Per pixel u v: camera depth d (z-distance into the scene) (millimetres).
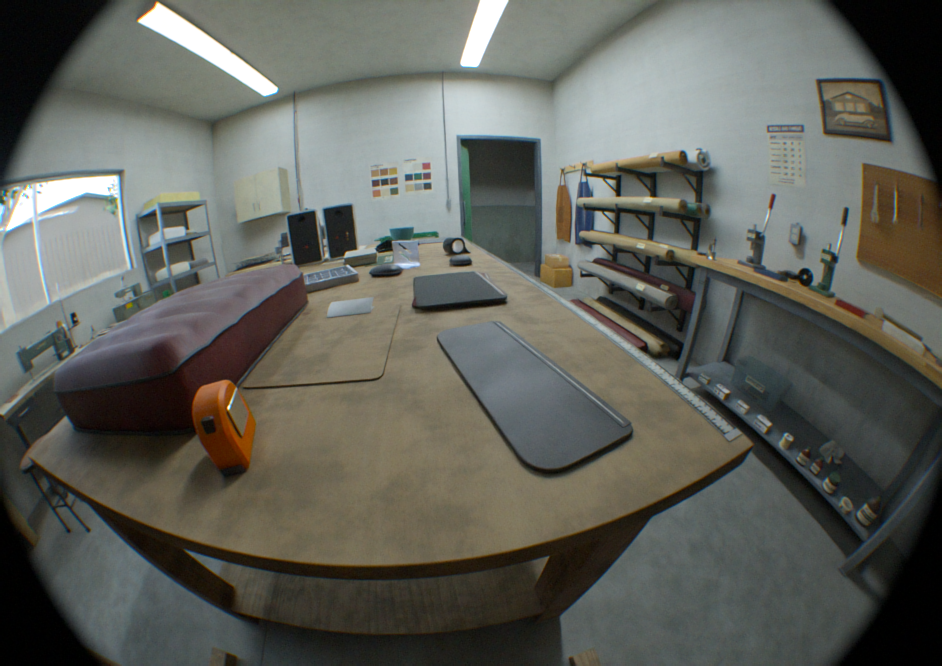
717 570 552
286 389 332
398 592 571
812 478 552
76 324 849
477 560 152
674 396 282
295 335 495
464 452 240
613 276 2397
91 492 99
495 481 209
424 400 312
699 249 1703
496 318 532
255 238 3468
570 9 1414
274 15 1026
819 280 764
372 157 3355
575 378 325
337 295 758
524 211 5385
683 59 1122
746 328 1366
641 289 2009
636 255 2502
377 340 457
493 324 490
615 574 682
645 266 2342
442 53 2413
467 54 2349
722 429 217
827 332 742
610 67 1946
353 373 363
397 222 3815
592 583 414
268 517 163
